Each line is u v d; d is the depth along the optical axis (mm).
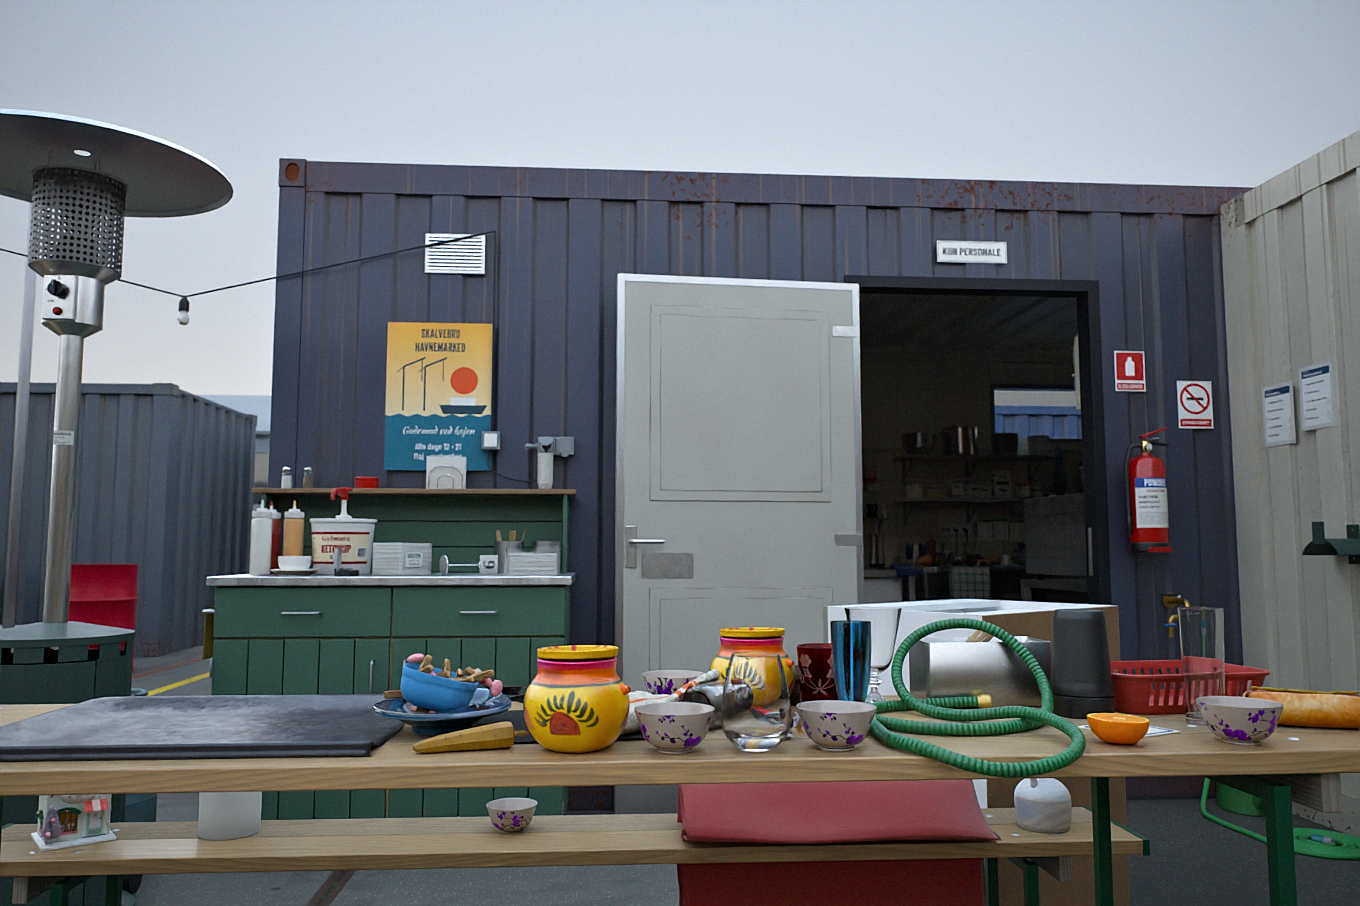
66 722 1396
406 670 1298
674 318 4026
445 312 4091
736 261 4212
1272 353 4039
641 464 3955
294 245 4067
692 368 4018
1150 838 3563
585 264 4152
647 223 4188
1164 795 4118
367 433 4022
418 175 4131
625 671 3871
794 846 1862
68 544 2808
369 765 1149
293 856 1804
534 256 4151
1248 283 4190
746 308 4079
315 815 3321
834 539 4053
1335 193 3723
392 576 3405
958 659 1562
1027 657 1532
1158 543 4044
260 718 1447
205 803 1909
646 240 4181
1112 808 2513
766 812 1905
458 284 4105
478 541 3971
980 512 7252
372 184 4114
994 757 1202
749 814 1890
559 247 4169
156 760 1172
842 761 1188
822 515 4054
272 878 3128
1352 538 3596
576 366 4110
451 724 1303
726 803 1909
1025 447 7322
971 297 5901
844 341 4138
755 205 4249
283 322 4035
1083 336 4337
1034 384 7375
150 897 2958
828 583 4032
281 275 4032
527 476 4054
